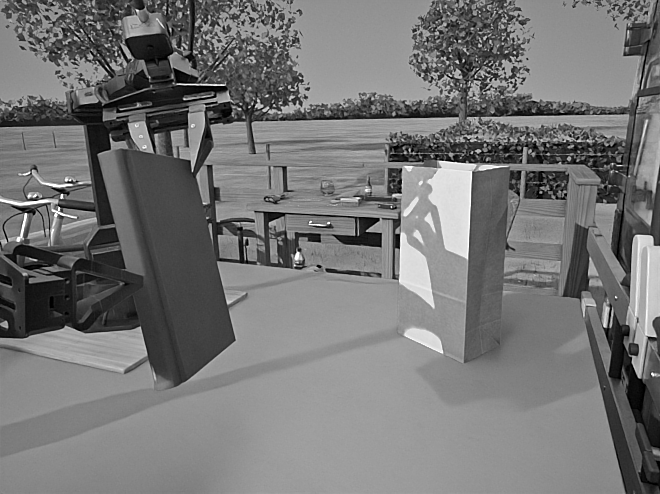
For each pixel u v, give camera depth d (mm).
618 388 1074
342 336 933
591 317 1447
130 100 593
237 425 669
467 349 826
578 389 739
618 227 1971
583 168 2553
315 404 714
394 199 2849
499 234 822
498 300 858
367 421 672
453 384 760
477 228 779
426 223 843
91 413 704
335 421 674
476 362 826
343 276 1283
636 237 921
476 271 805
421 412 690
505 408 695
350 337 929
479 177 761
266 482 563
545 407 696
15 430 668
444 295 832
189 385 772
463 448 614
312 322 1000
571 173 2415
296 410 701
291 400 726
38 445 636
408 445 622
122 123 612
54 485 566
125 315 990
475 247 787
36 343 909
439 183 807
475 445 619
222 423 674
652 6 1761
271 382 776
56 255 425
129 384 779
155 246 461
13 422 686
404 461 593
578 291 2299
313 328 971
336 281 1246
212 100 602
